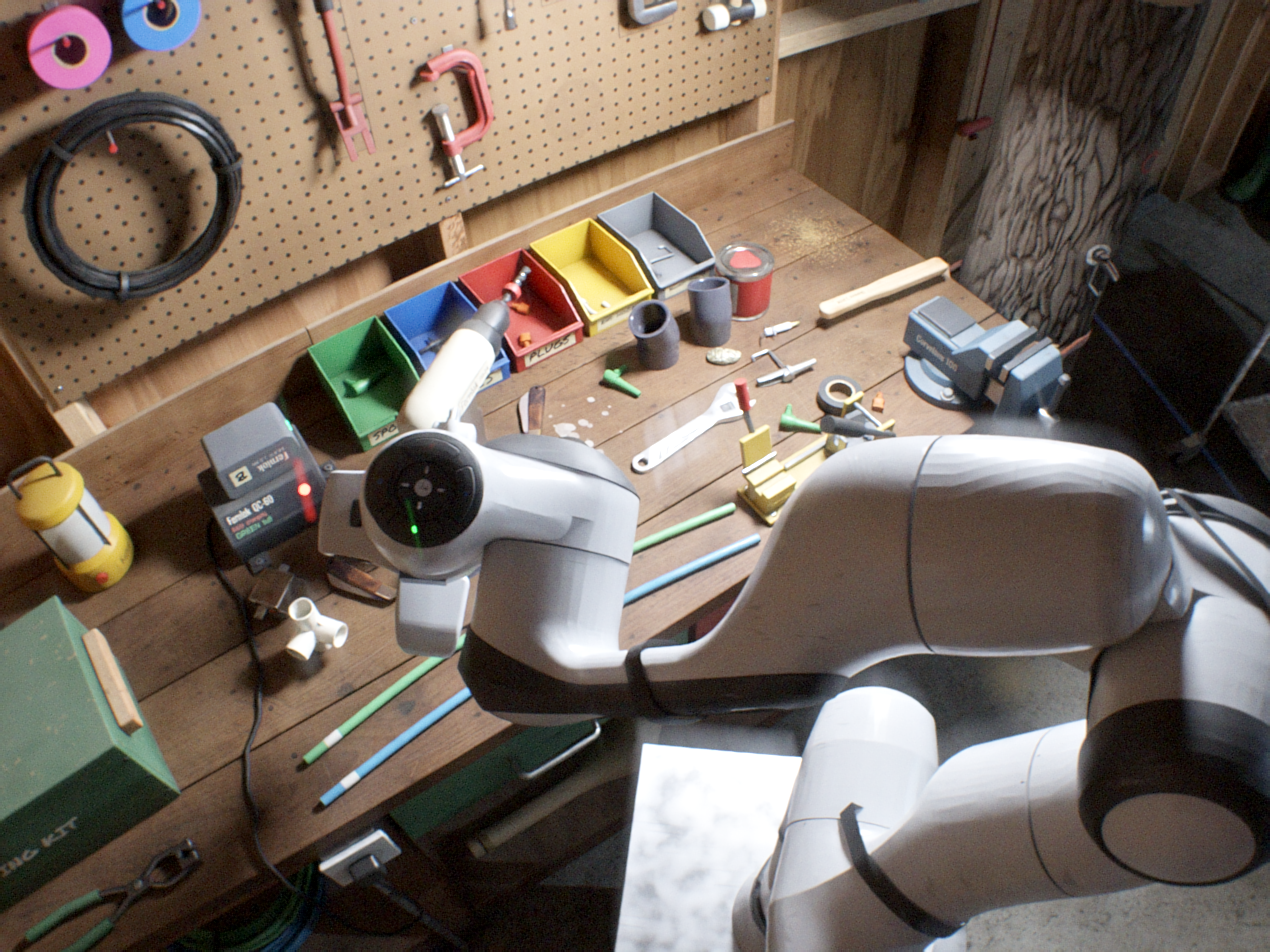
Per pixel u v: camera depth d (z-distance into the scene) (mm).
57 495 987
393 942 1465
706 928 914
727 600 1108
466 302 1301
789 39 1409
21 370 1009
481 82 1114
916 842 535
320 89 1011
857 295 1335
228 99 948
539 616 543
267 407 1112
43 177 825
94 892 848
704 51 1318
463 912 1492
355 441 1245
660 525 1142
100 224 950
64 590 1107
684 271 1375
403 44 1034
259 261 1127
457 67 1079
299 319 1343
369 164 1128
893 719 656
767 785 1011
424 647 705
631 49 1239
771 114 1510
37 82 795
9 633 882
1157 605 368
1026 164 1245
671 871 954
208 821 918
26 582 1118
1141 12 955
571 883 1715
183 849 880
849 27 1465
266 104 982
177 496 1200
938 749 1850
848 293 1340
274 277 1158
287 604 1076
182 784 944
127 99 835
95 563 1068
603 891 1703
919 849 532
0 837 770
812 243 1473
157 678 1027
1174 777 317
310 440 1250
